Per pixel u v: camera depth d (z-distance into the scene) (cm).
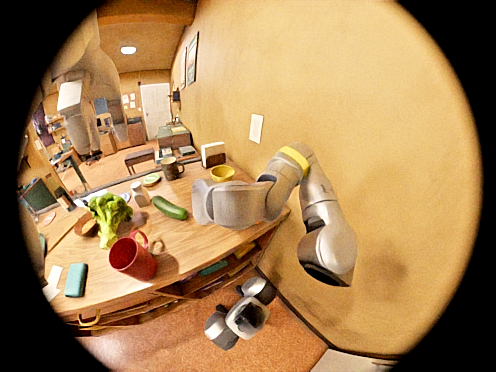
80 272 9.6
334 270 10.0
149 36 81.6
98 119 194.6
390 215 17.6
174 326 46.4
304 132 32.1
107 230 19.1
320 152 30.1
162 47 128.4
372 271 21.4
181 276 23.0
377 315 16.6
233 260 62.5
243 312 23.5
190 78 98.6
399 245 15.4
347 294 28.7
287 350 40.0
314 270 12.5
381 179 18.6
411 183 12.9
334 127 24.7
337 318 32.6
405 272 12.8
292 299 63.1
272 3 16.5
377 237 20.6
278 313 66.3
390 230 17.6
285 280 63.5
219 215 12.0
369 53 10.5
